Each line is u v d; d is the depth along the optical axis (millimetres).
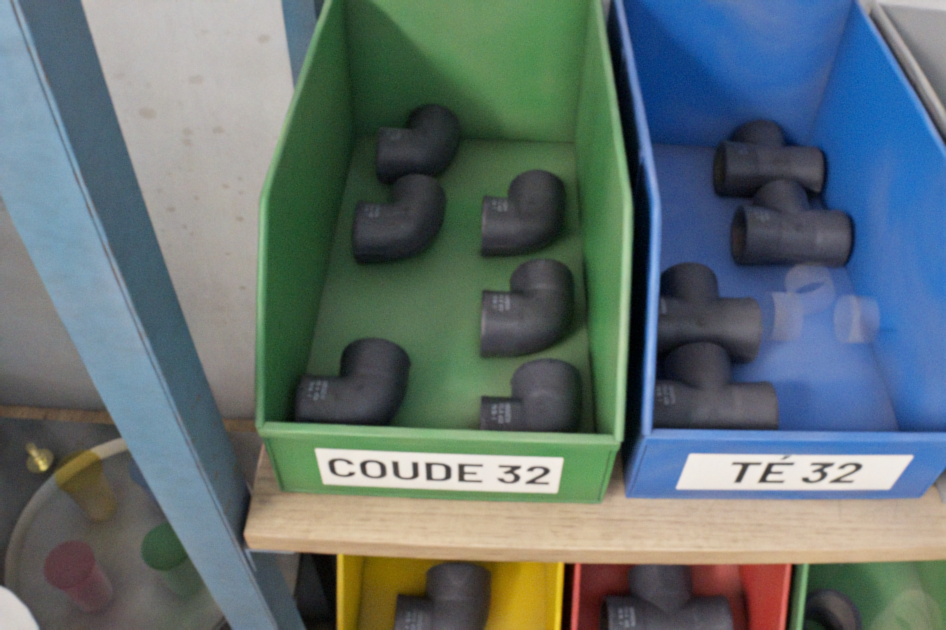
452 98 662
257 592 512
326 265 583
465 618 732
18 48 229
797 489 468
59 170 264
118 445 995
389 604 793
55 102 244
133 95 712
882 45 539
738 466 449
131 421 372
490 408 464
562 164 672
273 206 430
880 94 544
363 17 609
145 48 677
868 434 428
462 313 564
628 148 508
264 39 671
